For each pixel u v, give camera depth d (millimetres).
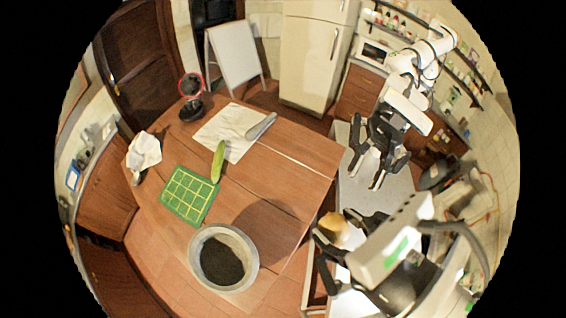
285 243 420
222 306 783
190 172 512
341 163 671
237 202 475
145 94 1107
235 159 555
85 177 334
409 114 156
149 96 1179
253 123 653
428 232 66
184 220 420
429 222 69
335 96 2003
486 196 336
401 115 170
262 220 452
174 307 651
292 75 1488
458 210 647
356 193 600
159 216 413
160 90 1298
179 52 1090
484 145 512
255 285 346
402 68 235
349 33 1017
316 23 882
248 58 1603
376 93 1271
